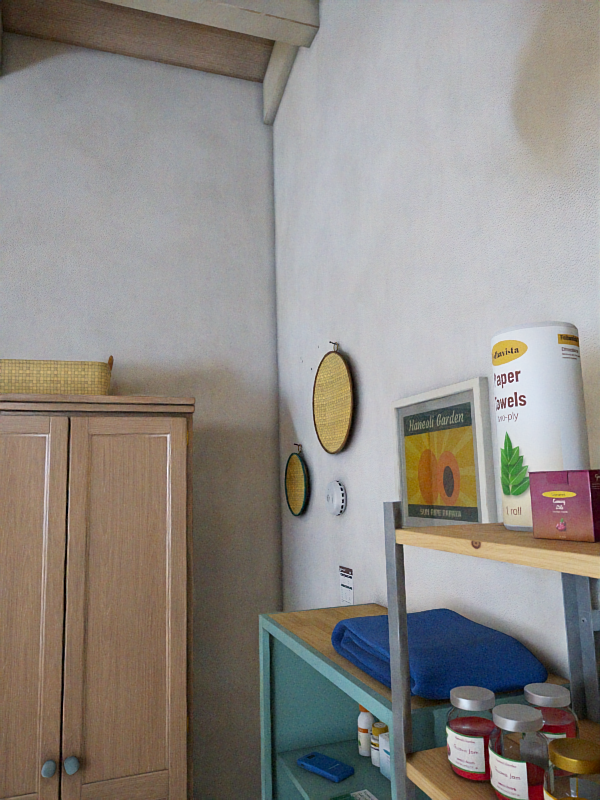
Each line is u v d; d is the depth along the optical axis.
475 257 1.334
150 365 2.539
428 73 1.539
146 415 2.023
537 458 0.794
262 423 2.666
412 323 1.590
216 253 2.704
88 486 1.917
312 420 2.286
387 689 1.024
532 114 1.169
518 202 1.203
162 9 2.192
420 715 0.919
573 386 0.806
